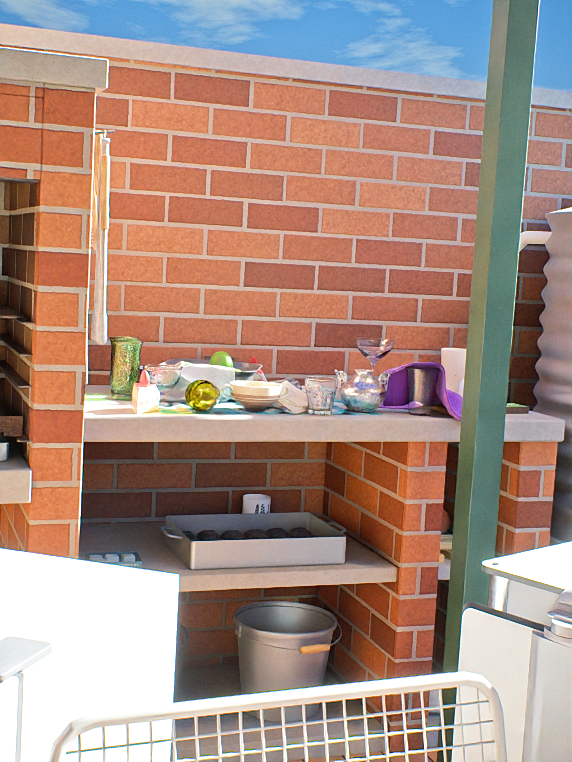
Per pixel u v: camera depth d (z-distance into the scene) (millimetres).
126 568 1553
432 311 3538
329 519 3437
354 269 3435
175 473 3326
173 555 2973
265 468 3418
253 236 3318
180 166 3222
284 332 3385
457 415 2908
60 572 1517
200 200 3253
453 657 2733
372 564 2997
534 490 3070
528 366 3675
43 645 1211
